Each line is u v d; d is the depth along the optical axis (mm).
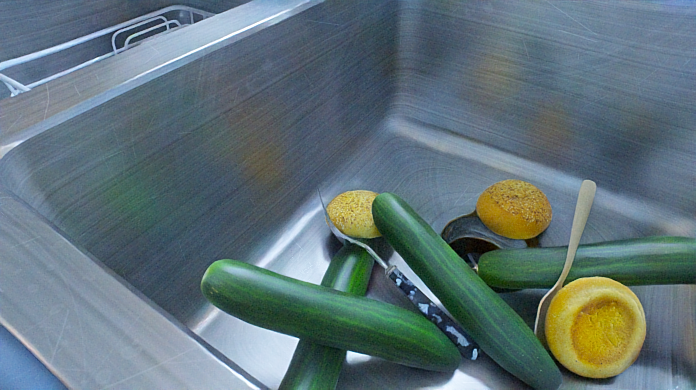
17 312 118
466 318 313
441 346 295
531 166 484
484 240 460
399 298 363
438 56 476
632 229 427
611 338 300
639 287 373
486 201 425
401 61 498
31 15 510
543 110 443
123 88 222
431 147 527
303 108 371
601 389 304
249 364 314
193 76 257
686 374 311
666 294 367
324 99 395
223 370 107
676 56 353
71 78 225
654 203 429
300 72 347
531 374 292
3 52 501
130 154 239
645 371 314
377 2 412
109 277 128
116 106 221
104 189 233
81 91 214
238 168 326
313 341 277
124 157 237
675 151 392
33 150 192
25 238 139
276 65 318
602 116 413
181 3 666
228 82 283
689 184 401
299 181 414
